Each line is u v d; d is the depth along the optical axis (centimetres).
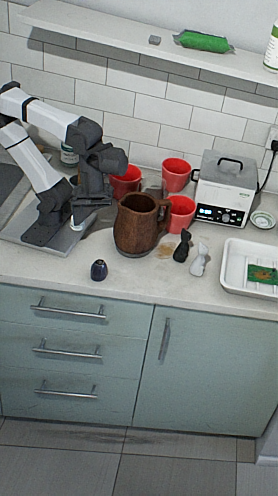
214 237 149.3
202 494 166.3
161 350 133.9
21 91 112.0
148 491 162.3
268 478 177.1
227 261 141.1
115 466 165.7
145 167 170.0
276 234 159.8
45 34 140.0
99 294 121.7
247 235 154.9
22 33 139.4
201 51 134.5
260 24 142.5
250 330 137.6
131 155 167.1
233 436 186.4
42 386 144.9
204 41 131.9
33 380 146.7
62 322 130.7
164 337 130.3
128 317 131.0
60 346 137.1
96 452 167.7
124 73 148.6
